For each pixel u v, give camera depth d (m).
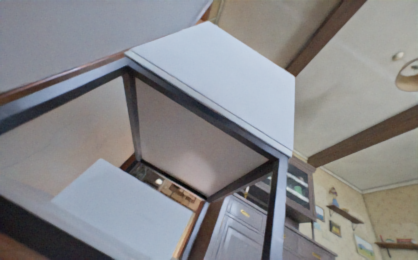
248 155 0.673
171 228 0.436
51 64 0.200
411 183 2.434
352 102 2.022
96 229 0.350
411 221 2.228
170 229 0.434
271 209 0.444
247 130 0.570
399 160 2.310
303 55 1.744
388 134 1.957
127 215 0.415
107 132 1.115
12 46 0.146
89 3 0.168
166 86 0.546
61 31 0.171
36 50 0.168
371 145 2.145
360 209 2.737
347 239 2.250
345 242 2.206
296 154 2.951
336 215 2.439
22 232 0.236
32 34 0.151
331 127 2.376
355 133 2.292
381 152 2.335
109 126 1.098
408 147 2.132
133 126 0.846
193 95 0.560
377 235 2.477
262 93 0.762
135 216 0.420
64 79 0.678
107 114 1.009
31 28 0.146
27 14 0.134
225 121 0.561
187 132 0.738
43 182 0.840
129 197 0.440
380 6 1.393
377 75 1.733
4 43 0.139
